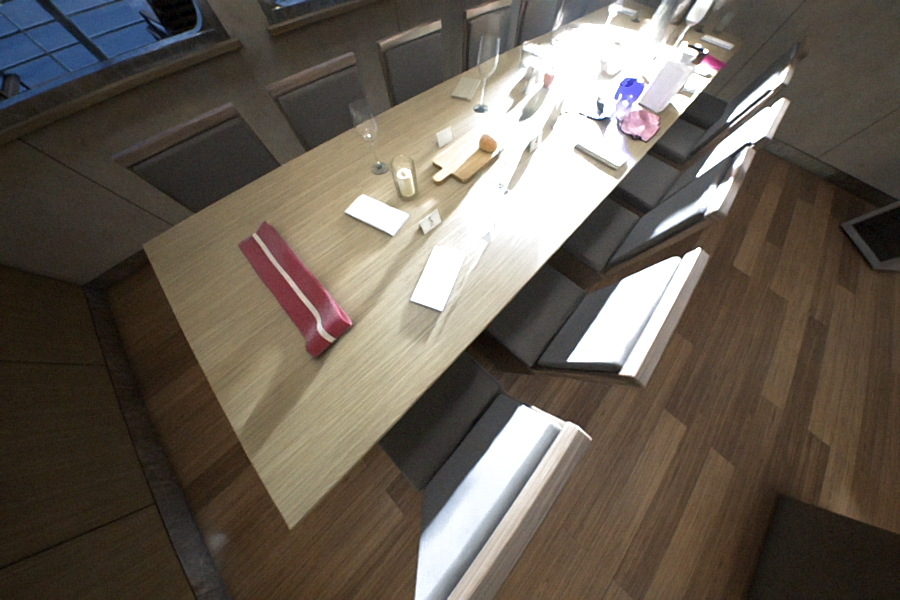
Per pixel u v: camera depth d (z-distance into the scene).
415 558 0.874
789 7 1.466
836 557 0.710
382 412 0.446
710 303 1.348
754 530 0.899
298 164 0.744
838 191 1.797
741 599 0.808
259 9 1.065
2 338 0.807
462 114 0.869
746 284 1.406
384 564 0.865
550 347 0.733
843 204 1.732
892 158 1.539
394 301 0.544
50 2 1.993
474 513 0.353
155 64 0.955
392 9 1.460
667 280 0.486
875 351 1.222
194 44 0.998
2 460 0.616
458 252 0.590
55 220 1.020
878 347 1.232
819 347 1.234
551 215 0.660
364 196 0.674
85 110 0.894
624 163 0.762
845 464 0.991
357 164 0.744
